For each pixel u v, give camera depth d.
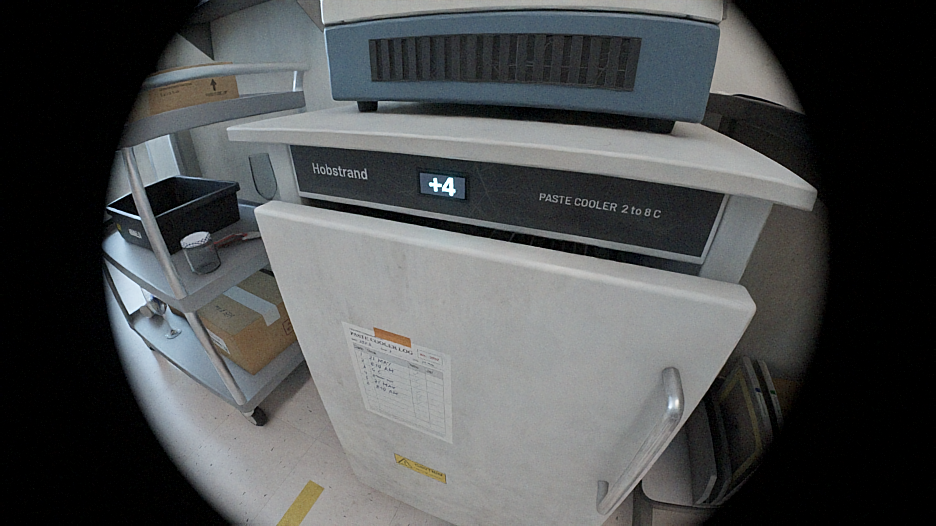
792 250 0.632
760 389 0.521
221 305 0.868
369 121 0.303
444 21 0.287
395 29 0.306
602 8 0.240
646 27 0.234
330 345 0.426
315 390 0.983
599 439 0.326
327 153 0.328
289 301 0.413
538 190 0.268
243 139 0.302
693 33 0.223
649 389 0.271
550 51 0.269
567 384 0.303
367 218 0.327
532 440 0.367
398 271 0.312
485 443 0.407
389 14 0.301
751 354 0.783
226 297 0.902
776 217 0.619
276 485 0.715
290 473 0.748
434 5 0.283
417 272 0.303
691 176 0.183
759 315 0.729
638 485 0.581
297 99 0.738
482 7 0.271
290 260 0.369
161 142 1.152
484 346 0.318
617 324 0.252
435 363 0.360
